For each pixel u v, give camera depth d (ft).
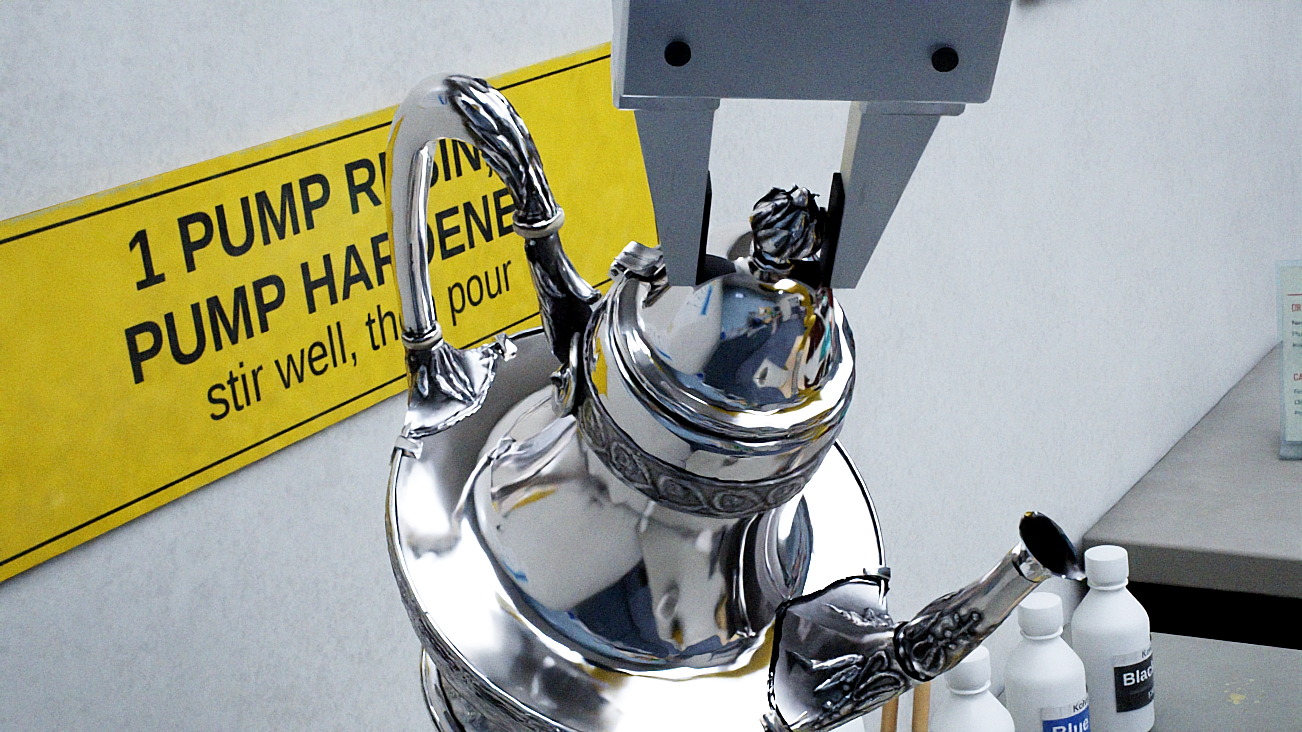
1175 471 5.449
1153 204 5.491
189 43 2.499
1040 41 4.767
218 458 2.561
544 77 3.100
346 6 2.735
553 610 1.982
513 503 2.010
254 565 2.645
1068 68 4.923
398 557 1.996
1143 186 5.417
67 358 2.348
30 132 2.301
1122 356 5.352
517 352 2.188
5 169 2.275
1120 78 5.226
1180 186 5.671
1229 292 6.104
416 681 2.940
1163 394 5.646
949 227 4.397
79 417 2.367
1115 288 5.280
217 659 2.598
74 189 2.359
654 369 1.784
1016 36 4.646
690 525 1.874
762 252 1.743
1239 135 6.102
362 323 2.778
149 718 2.504
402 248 2.001
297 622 2.720
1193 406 5.875
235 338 2.575
